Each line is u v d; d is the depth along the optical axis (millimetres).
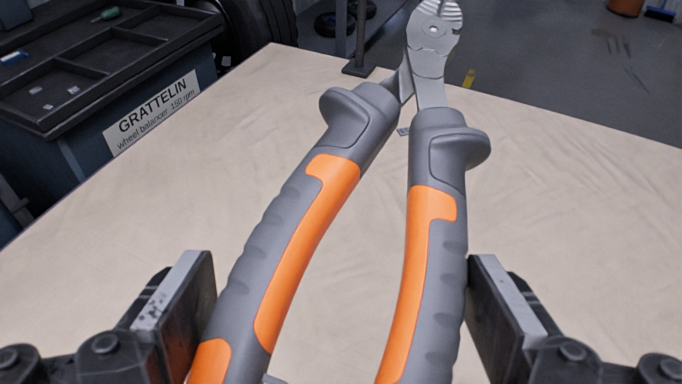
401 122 738
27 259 503
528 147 691
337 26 2029
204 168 639
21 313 446
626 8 3362
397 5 2806
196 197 593
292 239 111
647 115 2220
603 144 703
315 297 477
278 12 1084
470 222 565
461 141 127
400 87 151
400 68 156
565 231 554
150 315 85
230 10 1041
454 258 111
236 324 100
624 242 540
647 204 594
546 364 71
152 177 623
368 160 131
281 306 106
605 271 505
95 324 442
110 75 751
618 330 444
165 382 86
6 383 63
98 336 76
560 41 2926
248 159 657
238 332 99
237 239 538
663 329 443
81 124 754
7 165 997
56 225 547
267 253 109
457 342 103
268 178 624
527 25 3127
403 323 103
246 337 98
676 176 644
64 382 70
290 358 423
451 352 101
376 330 447
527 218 571
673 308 462
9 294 464
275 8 1072
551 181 629
